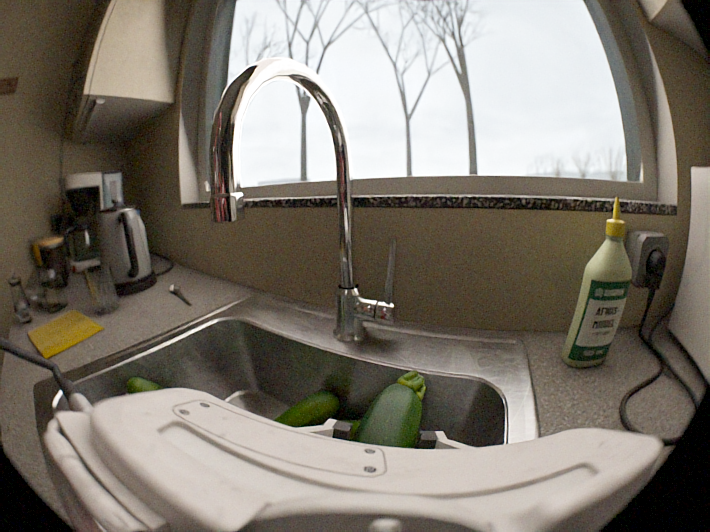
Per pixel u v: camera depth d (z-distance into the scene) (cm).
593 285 17.4
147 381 24.0
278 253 50.9
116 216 46.0
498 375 22.1
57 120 58.6
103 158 86.6
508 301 30.9
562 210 26.1
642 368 9.8
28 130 44.0
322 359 33.2
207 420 6.6
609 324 15.4
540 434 11.7
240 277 58.5
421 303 37.8
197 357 35.2
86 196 60.5
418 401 12.3
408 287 38.6
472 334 31.7
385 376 28.6
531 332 28.6
